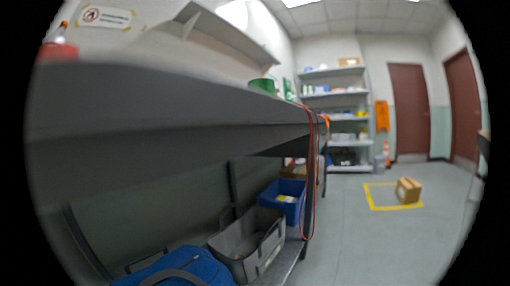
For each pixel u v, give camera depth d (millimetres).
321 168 1767
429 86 1252
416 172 1281
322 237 840
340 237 782
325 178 1438
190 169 109
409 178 939
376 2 974
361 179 1713
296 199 1039
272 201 845
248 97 120
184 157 105
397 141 1861
